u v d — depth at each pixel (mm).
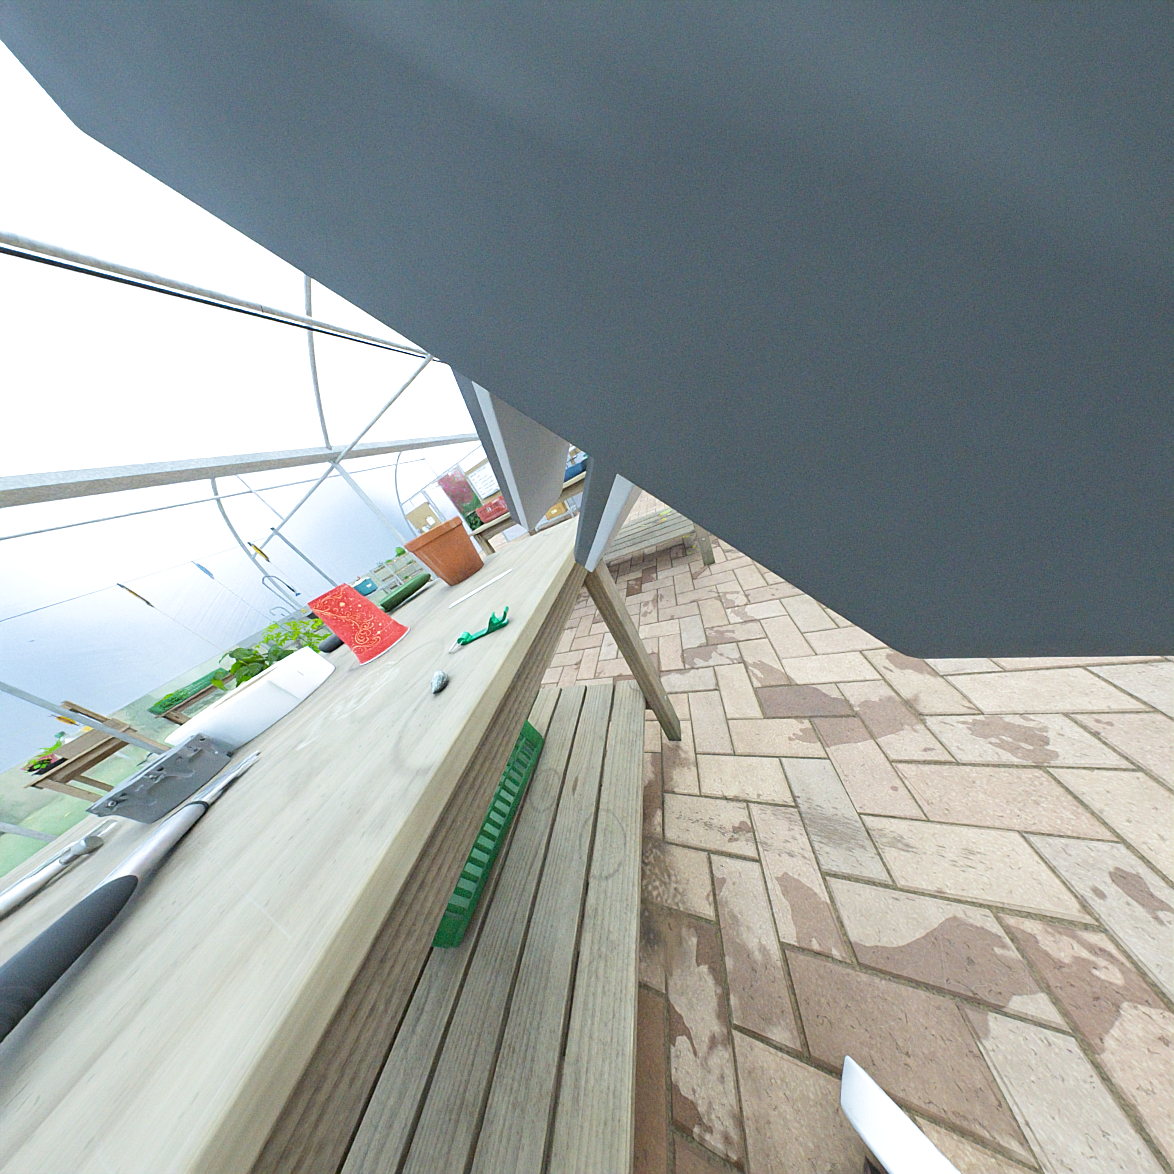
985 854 447
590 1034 347
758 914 502
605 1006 359
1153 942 346
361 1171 343
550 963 414
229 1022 85
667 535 1611
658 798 728
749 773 681
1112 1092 300
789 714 747
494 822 583
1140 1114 288
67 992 128
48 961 125
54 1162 77
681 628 1228
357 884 104
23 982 118
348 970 94
